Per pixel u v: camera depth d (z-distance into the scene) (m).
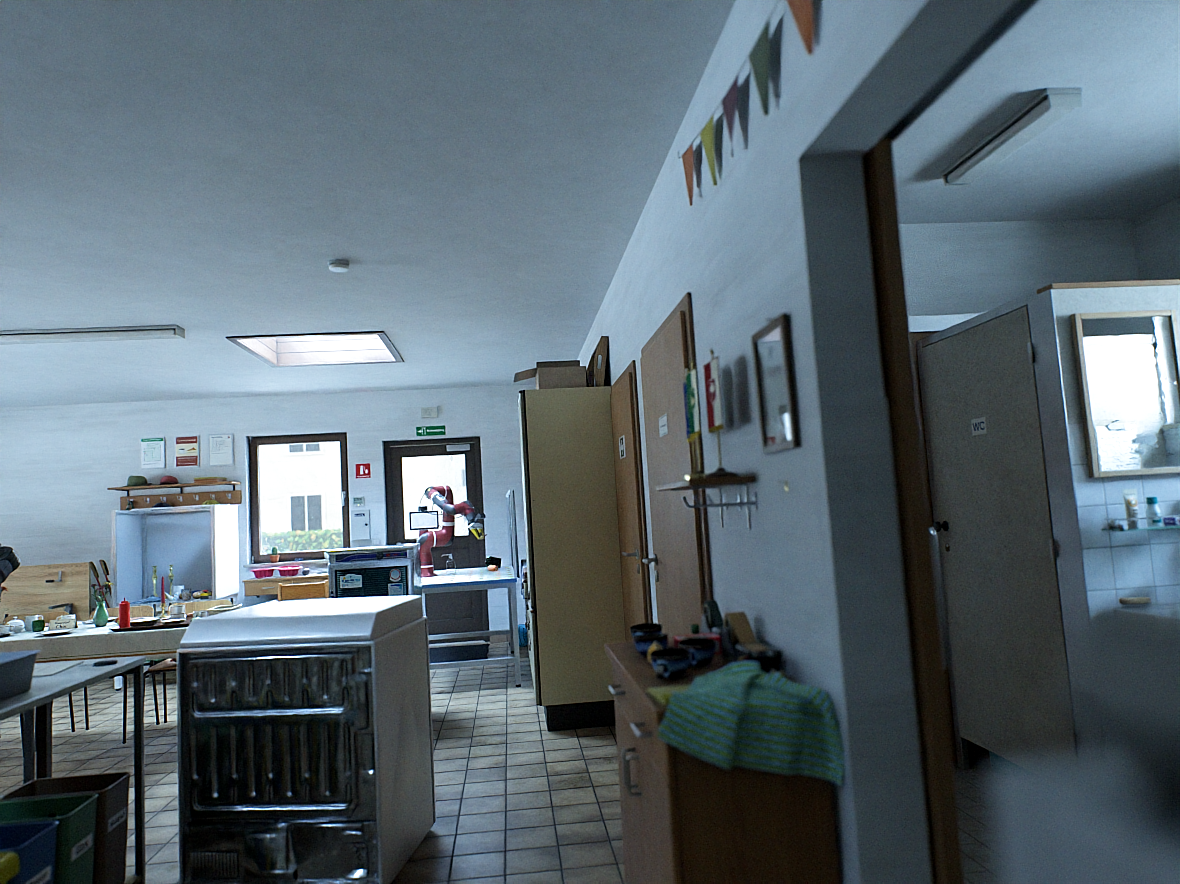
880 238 1.733
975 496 3.377
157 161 2.836
